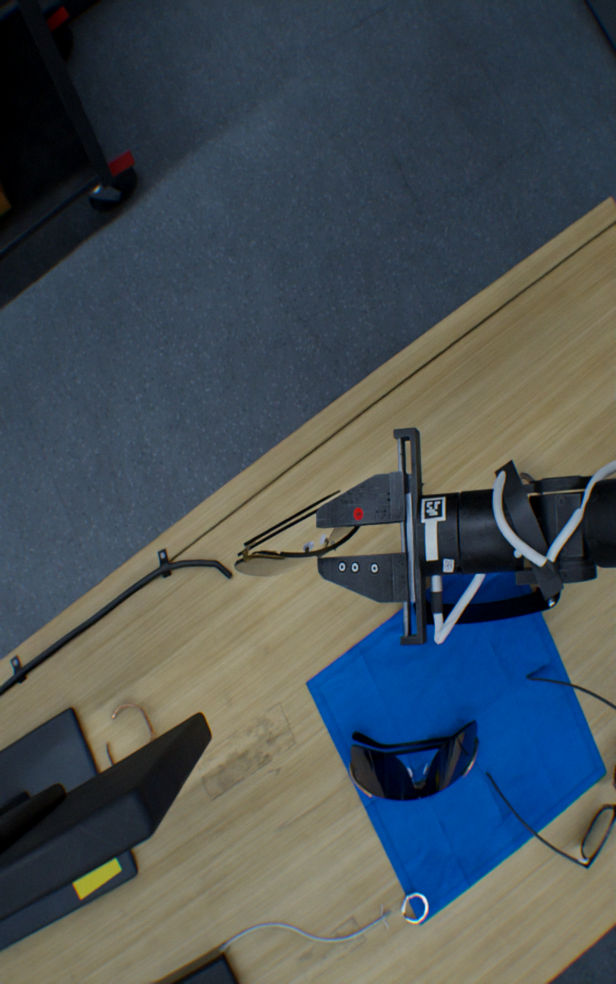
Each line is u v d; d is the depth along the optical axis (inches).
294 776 33.33
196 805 33.12
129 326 71.71
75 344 71.46
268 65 74.30
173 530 34.11
